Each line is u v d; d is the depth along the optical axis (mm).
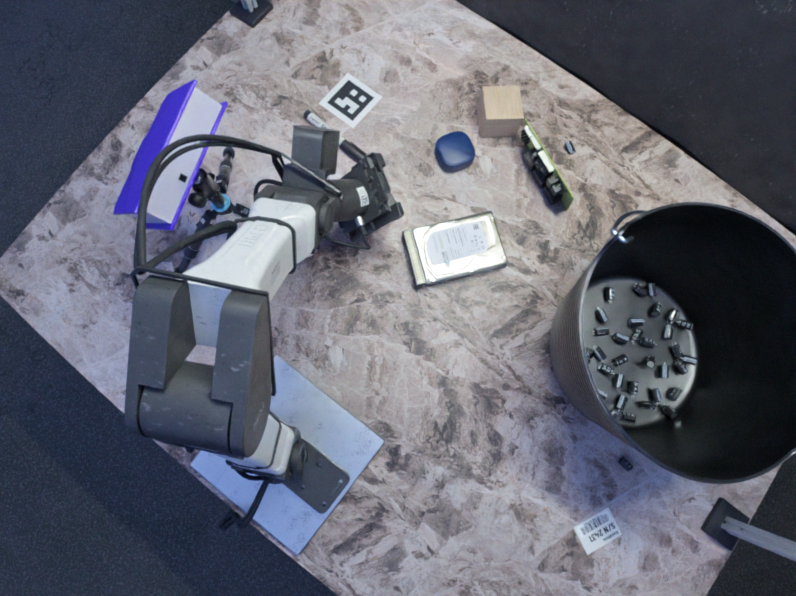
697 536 683
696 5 580
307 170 532
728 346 671
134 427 326
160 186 520
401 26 848
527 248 769
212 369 343
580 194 787
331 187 540
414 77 828
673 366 729
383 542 683
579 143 805
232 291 324
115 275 757
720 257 622
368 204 642
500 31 848
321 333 741
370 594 669
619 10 669
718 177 796
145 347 315
